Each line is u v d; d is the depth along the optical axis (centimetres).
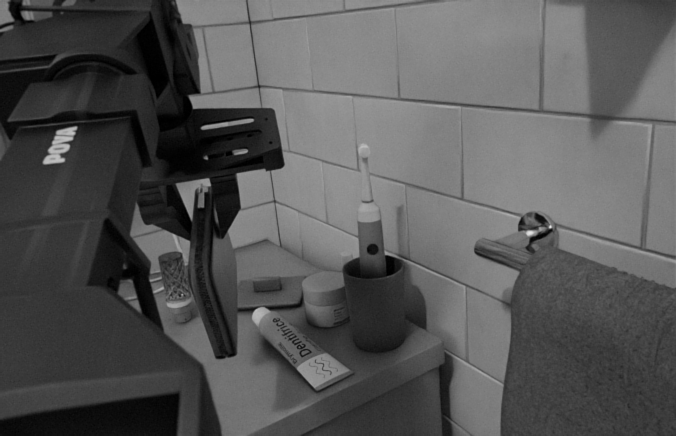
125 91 23.4
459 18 56.9
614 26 44.1
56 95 23.3
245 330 74.8
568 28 47.3
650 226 45.7
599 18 45.0
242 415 58.3
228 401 60.8
